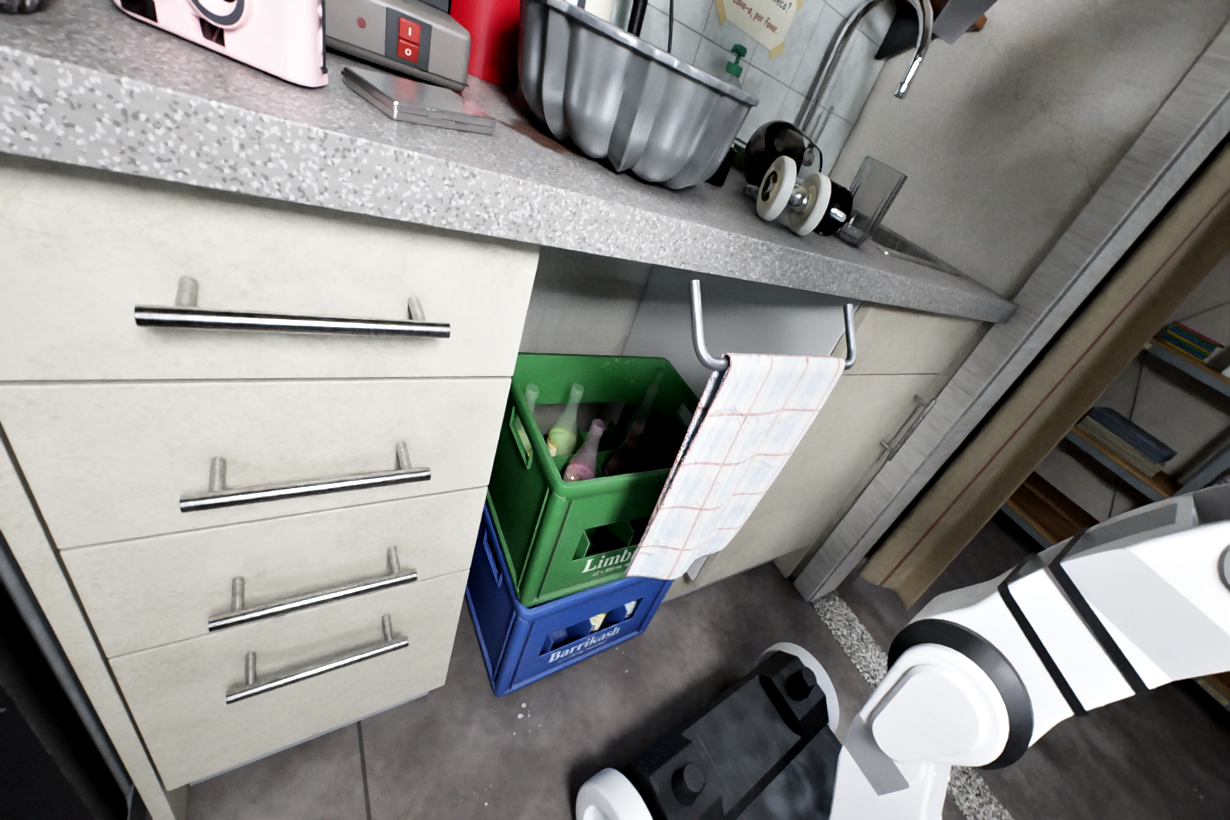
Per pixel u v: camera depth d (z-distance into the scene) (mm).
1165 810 1402
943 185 1125
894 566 1495
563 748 934
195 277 307
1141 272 1018
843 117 1253
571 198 361
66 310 285
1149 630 416
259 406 375
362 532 506
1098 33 902
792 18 1017
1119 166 878
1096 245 908
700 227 441
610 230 395
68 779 456
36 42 211
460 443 502
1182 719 1757
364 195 292
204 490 392
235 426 375
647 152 435
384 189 296
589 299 1193
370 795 780
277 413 385
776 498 1062
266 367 361
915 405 1172
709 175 501
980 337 1079
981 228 1068
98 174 259
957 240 1107
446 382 449
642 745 993
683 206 472
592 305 1209
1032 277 988
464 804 816
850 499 1351
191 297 294
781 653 1051
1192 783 1528
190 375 338
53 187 254
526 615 808
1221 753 1697
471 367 453
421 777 821
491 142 376
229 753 611
